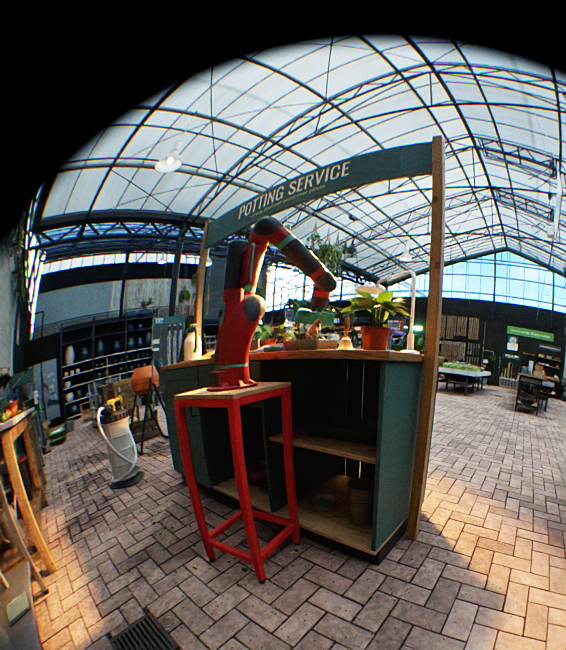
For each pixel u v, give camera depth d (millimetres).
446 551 1442
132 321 5939
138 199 2185
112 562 1049
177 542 1307
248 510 994
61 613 630
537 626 970
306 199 1038
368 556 1326
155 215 3094
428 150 687
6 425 454
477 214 7216
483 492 2097
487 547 1479
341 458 1930
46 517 1182
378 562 1313
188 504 1673
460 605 1105
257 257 942
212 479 1682
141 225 3763
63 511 1315
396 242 9146
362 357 931
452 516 1764
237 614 968
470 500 1972
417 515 1451
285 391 1086
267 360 1177
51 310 4358
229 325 855
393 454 1167
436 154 683
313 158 3507
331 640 926
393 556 1391
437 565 1341
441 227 880
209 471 1650
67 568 877
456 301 12518
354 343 11710
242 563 1246
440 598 1144
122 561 1073
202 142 1662
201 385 1397
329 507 1568
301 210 5591
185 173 2312
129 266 7031
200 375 1375
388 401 1011
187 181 2636
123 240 4882
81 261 4545
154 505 1610
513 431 4090
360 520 1414
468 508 1867
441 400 6323
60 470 1973
